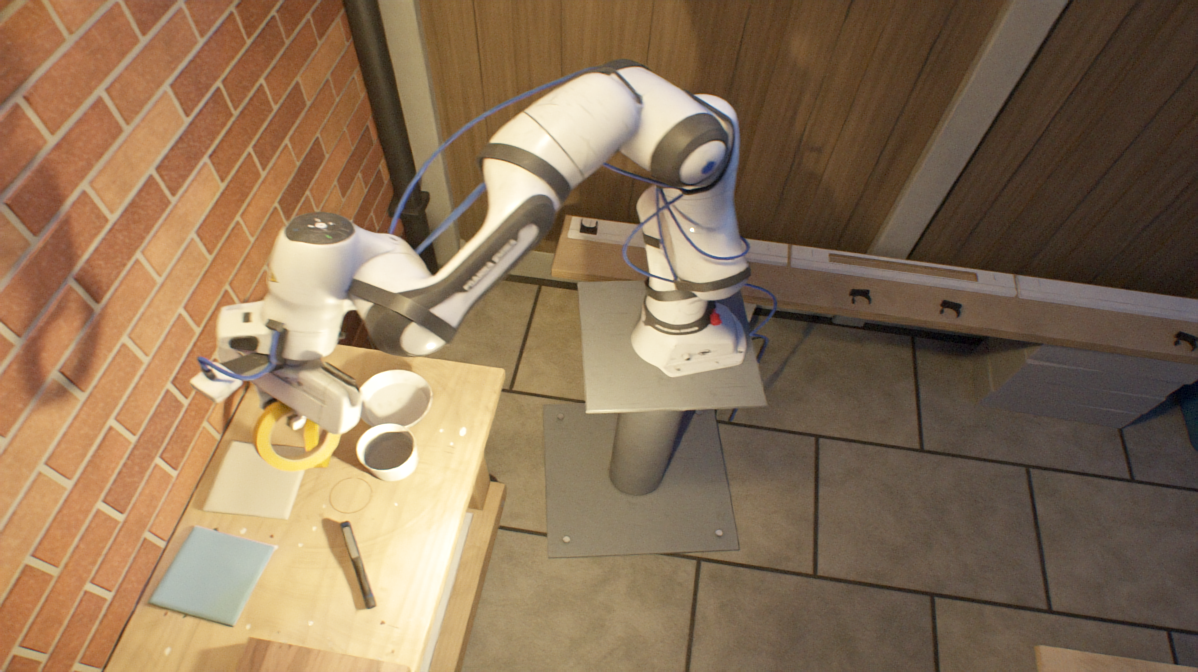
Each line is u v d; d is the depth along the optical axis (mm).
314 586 1254
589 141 856
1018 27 1523
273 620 1220
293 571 1267
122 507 1152
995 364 2271
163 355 1191
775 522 2106
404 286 830
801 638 1925
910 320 2003
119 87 993
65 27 890
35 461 962
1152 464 2229
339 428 924
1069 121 1734
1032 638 1931
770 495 2153
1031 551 2068
